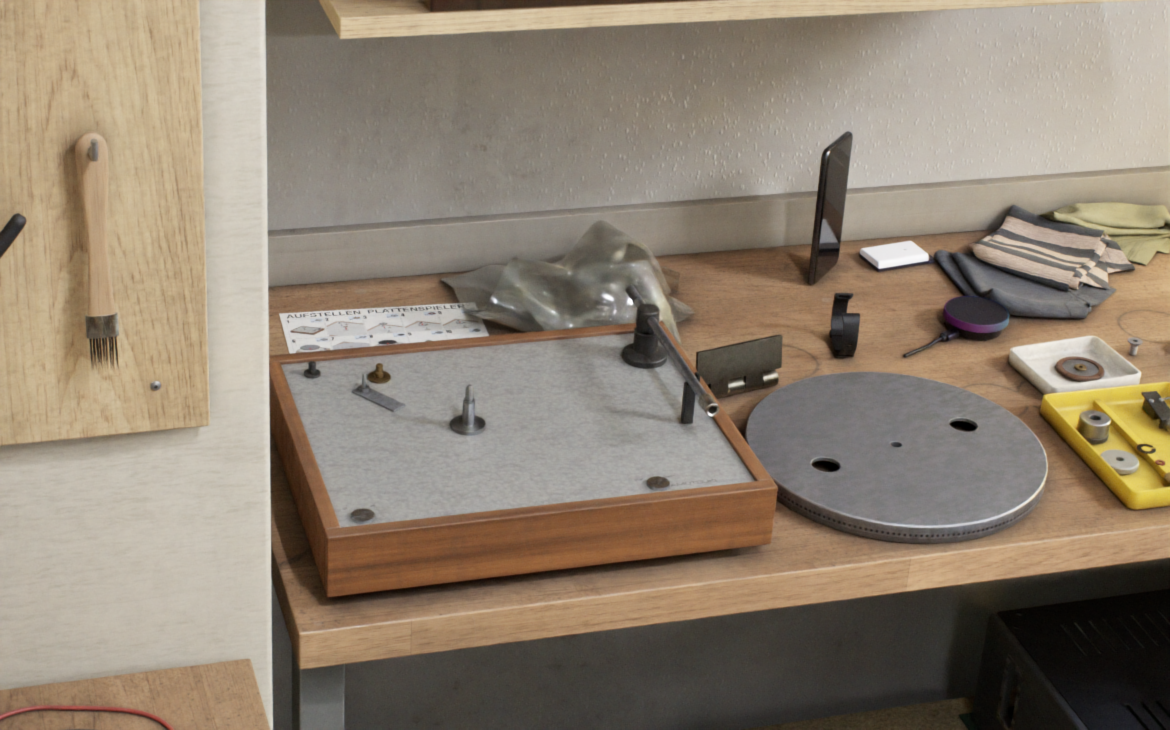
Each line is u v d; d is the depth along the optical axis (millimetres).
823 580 1973
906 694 2968
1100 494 2107
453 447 1972
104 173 1541
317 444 1962
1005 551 2020
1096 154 2640
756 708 2901
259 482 1752
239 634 1815
